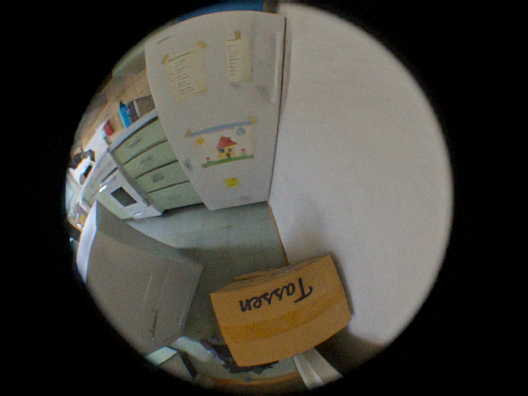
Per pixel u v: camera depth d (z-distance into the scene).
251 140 0.473
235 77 0.229
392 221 0.078
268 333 0.105
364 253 0.131
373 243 0.113
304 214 0.382
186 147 0.404
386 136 0.066
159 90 0.154
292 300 0.152
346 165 0.167
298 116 0.277
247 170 0.624
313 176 0.292
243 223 0.886
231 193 0.755
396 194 0.071
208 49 0.105
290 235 0.556
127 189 0.410
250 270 0.665
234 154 0.513
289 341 0.087
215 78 0.214
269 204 0.931
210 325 0.366
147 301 0.143
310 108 0.212
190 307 0.430
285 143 0.425
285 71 0.222
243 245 0.776
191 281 0.500
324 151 0.222
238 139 0.453
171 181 0.596
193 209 0.950
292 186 0.449
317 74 0.127
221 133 0.408
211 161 0.508
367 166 0.119
